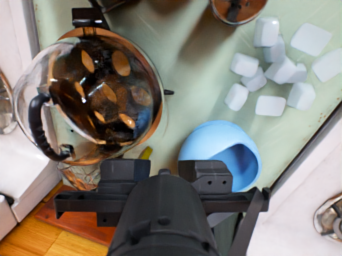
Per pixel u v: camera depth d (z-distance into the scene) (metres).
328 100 0.235
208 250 0.073
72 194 0.143
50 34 0.271
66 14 0.250
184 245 0.068
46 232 0.398
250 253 0.352
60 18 0.255
